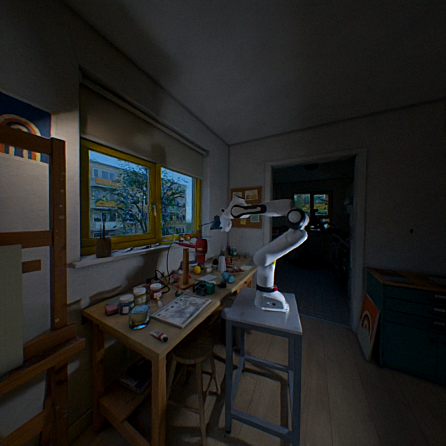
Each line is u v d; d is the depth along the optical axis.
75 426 0.972
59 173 0.654
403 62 1.227
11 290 0.526
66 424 0.689
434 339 1.311
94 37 1.026
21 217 0.783
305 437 0.997
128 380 1.088
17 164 0.769
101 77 1.064
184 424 1.053
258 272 1.133
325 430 1.031
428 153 1.634
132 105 1.318
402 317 1.395
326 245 4.894
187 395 1.224
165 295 1.175
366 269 1.871
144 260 1.365
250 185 2.502
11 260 0.525
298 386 0.875
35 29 0.810
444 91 1.500
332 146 2.006
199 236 1.895
